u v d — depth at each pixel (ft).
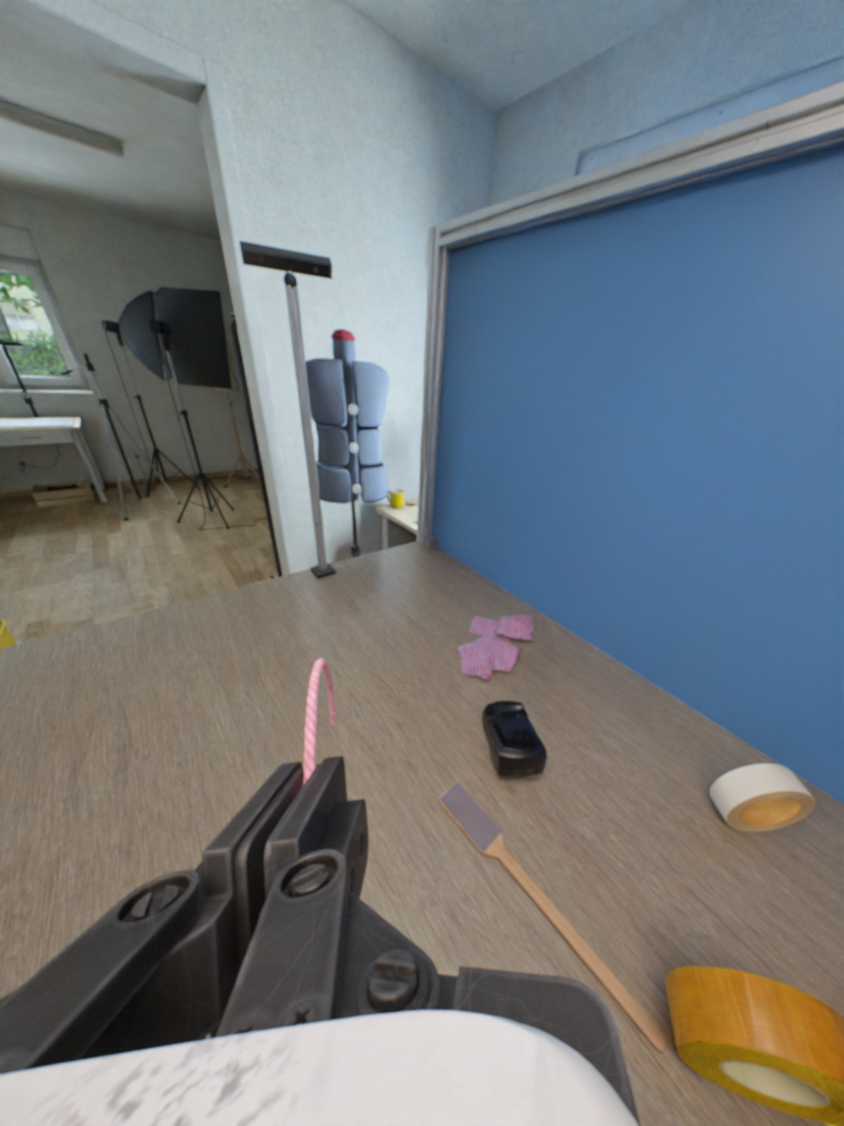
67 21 2.787
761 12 3.135
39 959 1.212
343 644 2.663
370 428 4.975
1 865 1.418
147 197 9.052
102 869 1.430
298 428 5.206
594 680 2.529
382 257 4.939
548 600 3.096
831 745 1.853
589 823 1.710
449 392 3.370
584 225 2.108
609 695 2.418
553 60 4.175
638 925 1.400
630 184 1.786
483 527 3.500
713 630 2.144
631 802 1.810
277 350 4.625
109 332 11.381
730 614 2.052
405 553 4.024
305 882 0.197
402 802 1.731
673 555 2.208
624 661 2.672
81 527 10.149
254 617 2.860
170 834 1.549
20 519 10.308
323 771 0.306
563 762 1.972
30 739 1.868
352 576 3.512
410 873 1.491
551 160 4.704
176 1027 0.177
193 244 11.722
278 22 3.467
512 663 2.562
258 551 9.677
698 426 1.935
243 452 15.290
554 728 2.159
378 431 4.622
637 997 1.236
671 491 2.122
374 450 4.680
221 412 14.179
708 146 1.558
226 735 1.966
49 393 11.071
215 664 2.404
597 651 2.803
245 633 2.690
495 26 3.824
